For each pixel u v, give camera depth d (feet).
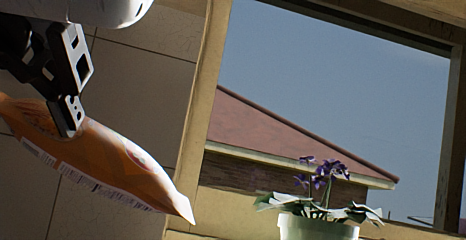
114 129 3.373
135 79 3.454
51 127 1.865
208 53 4.217
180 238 3.865
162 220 3.388
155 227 3.369
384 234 4.469
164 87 3.503
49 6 0.977
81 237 3.233
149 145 3.425
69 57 1.686
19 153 3.191
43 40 1.792
